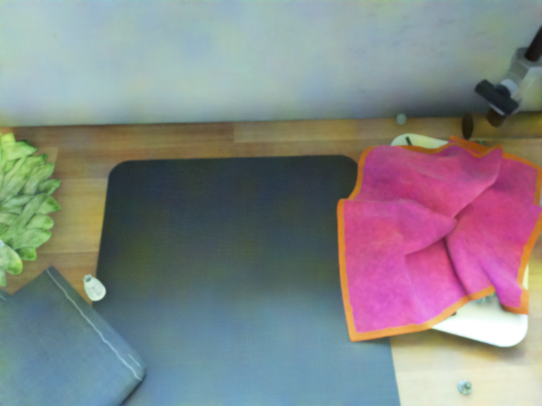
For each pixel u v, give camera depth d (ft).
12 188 1.727
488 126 1.583
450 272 1.613
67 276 1.614
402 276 1.535
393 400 1.457
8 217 1.677
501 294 1.542
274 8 1.545
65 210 1.733
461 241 1.576
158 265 1.640
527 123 1.591
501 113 1.515
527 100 1.964
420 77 1.827
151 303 1.575
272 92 1.846
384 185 1.756
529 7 1.597
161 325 1.542
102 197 1.764
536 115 1.600
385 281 1.554
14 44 1.600
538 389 1.492
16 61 1.657
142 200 1.759
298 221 1.740
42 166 1.735
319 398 1.453
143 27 1.575
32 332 1.492
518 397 1.478
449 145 1.834
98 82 1.756
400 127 1.970
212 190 1.790
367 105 1.935
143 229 1.703
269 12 1.556
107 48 1.635
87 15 1.527
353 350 1.525
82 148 1.865
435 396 1.471
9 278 1.604
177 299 1.585
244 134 1.925
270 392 1.456
